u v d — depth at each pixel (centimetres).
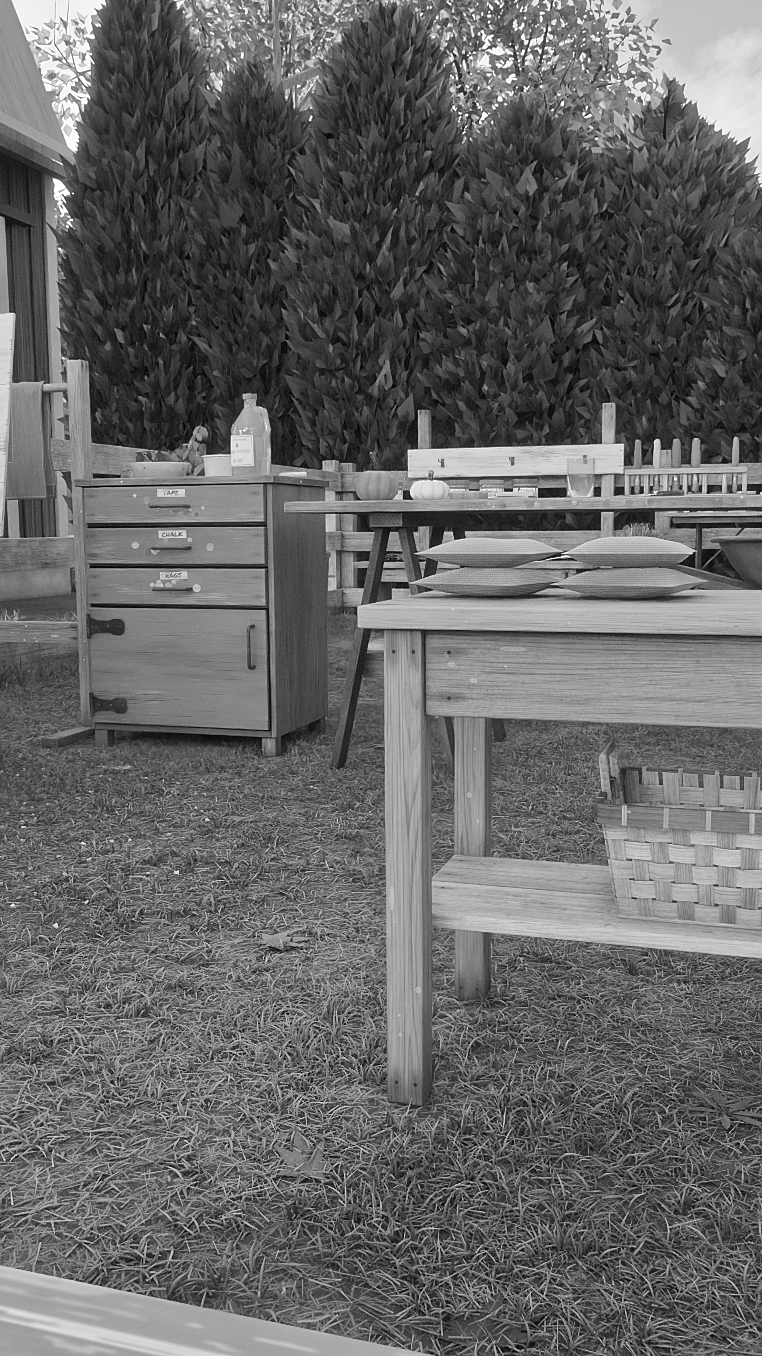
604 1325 101.4
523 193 930.9
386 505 312.0
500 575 142.3
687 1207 119.2
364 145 951.8
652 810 134.4
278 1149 130.0
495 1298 104.5
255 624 348.4
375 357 961.1
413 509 309.9
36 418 386.8
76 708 448.4
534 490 355.8
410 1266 109.0
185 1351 54.8
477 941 169.6
